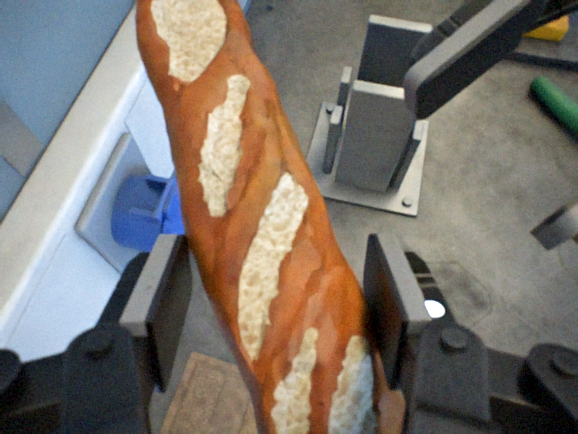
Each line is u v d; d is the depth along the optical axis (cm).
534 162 52.8
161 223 29.7
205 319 44.1
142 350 8.7
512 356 8.6
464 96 57.5
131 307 9.2
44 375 8.1
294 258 11.2
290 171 12.1
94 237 28.6
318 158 52.3
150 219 29.0
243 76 12.9
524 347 42.9
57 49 27.4
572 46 59.5
